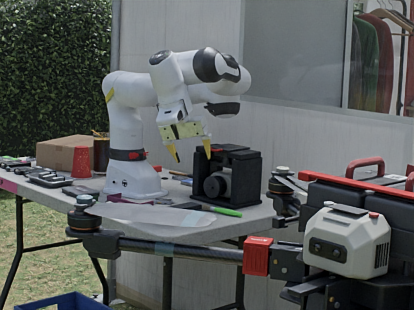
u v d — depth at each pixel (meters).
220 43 2.754
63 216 4.896
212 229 1.991
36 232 4.483
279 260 1.091
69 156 2.654
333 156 2.405
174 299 3.091
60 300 2.901
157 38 3.025
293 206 1.448
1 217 4.788
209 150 2.079
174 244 1.155
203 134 2.042
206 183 2.263
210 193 2.255
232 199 2.211
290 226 2.572
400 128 2.200
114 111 2.368
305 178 1.070
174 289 3.085
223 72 2.052
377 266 0.940
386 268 0.954
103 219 2.075
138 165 2.341
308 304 0.963
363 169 2.319
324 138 2.427
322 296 0.947
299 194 2.529
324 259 0.961
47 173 2.498
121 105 2.375
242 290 2.337
